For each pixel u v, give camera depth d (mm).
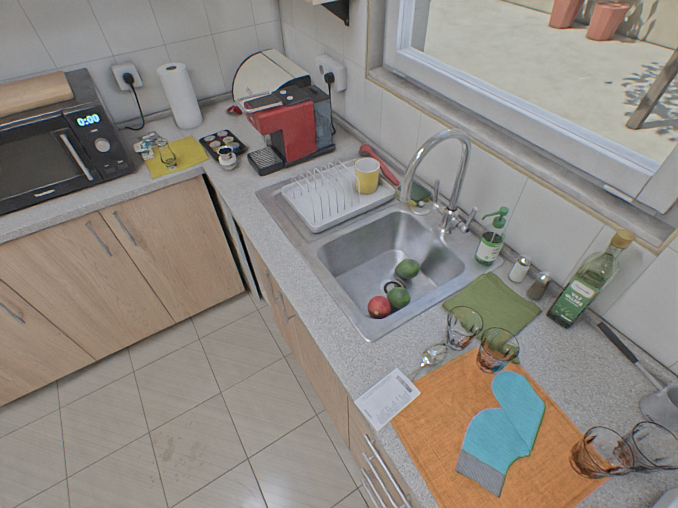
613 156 762
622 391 788
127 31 1409
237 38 1628
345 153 1421
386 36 1191
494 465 698
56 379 1705
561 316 873
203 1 1476
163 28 1463
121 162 1317
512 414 758
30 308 1412
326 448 1554
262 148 1400
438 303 950
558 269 933
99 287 1515
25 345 1504
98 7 1322
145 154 1405
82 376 1801
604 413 759
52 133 1153
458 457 711
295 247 1094
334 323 920
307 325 919
